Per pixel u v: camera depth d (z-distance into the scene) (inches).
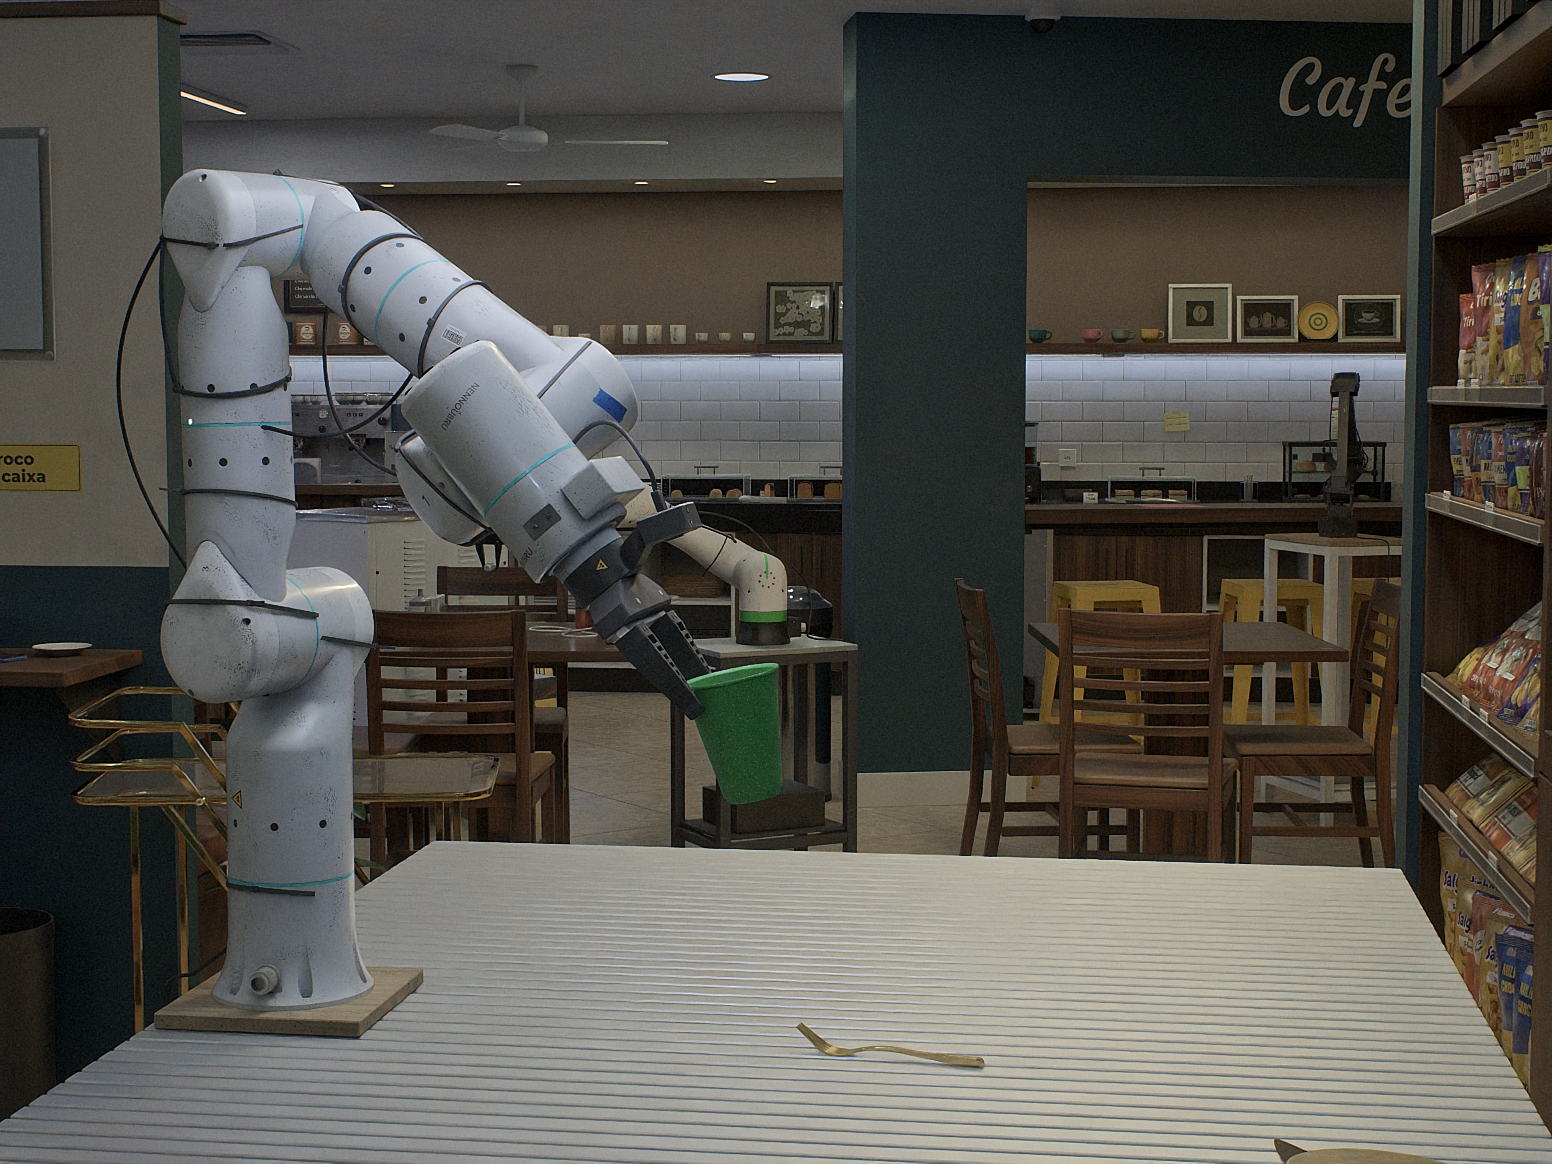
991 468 318.81
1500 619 151.96
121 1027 188.99
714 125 426.07
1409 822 154.88
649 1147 75.24
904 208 314.38
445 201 461.06
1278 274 443.24
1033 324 449.44
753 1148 75.00
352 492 368.38
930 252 315.32
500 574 290.46
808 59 356.28
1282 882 115.44
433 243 462.04
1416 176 153.07
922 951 101.28
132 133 182.81
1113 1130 77.07
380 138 433.59
